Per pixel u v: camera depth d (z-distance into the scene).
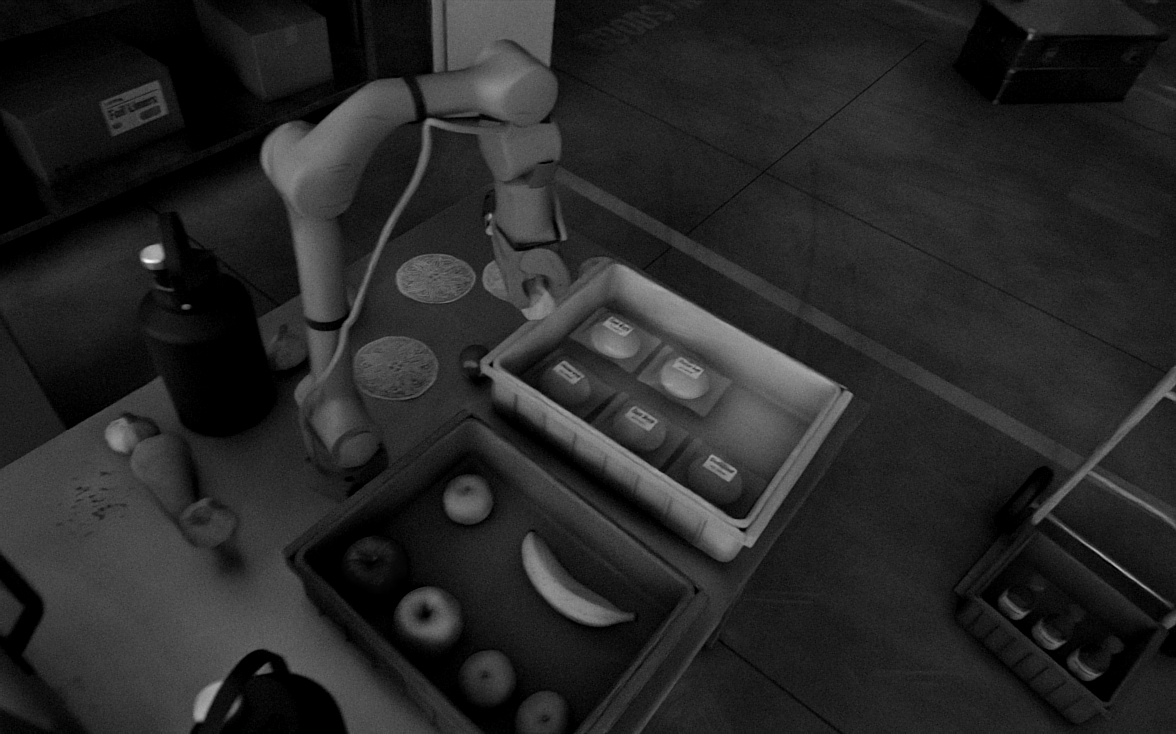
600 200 2.975
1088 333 2.766
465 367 1.152
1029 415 2.466
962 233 3.092
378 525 0.974
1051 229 3.180
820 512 2.134
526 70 0.774
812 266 2.849
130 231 2.578
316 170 0.698
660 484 0.985
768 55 3.950
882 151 3.445
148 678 0.851
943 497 2.214
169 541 0.959
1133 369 2.665
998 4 3.808
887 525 2.130
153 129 2.558
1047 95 3.902
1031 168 3.487
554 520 1.018
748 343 1.172
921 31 4.355
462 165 3.030
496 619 0.925
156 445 0.970
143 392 1.103
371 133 0.718
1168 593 2.083
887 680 1.838
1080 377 2.609
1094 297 2.909
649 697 0.897
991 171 3.432
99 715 0.822
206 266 0.929
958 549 2.103
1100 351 2.708
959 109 3.787
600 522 0.947
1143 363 2.691
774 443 1.149
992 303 2.820
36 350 2.210
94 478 1.005
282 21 2.727
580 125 3.316
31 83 2.346
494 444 1.016
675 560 1.018
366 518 0.941
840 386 1.125
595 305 1.268
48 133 2.295
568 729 0.814
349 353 0.901
